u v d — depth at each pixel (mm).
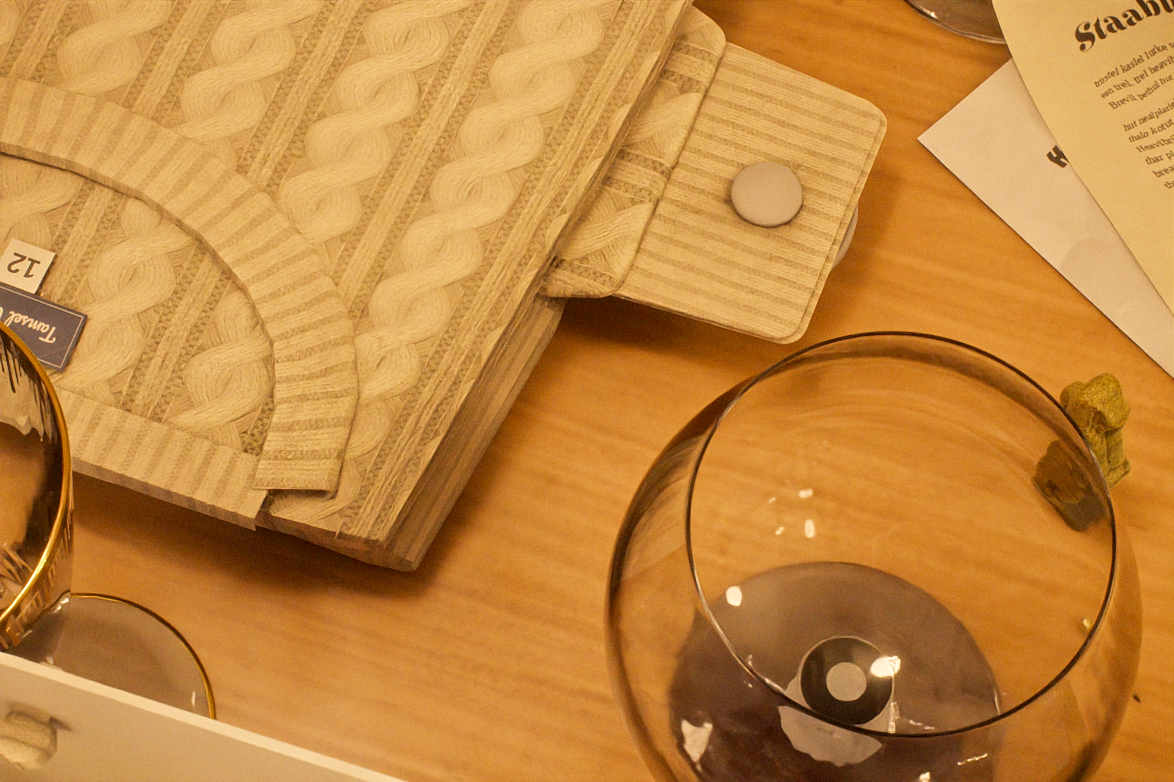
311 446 539
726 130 594
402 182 565
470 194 564
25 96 573
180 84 575
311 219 562
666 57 597
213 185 561
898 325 604
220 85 575
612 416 596
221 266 557
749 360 601
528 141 569
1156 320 602
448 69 577
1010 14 623
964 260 611
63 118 570
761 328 572
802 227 583
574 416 596
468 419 573
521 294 561
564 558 581
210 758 274
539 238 563
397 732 565
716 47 599
